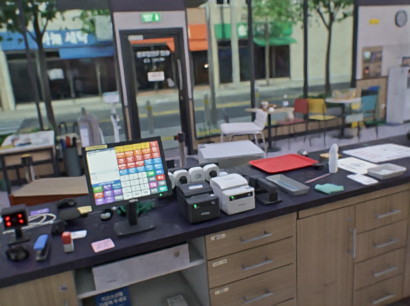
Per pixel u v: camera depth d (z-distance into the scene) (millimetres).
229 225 1593
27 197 2535
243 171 2260
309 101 6206
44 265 1340
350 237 1922
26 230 1649
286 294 1831
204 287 1709
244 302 1694
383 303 2138
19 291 1327
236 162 2830
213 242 1603
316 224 1812
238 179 1733
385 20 7186
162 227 1576
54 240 1531
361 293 2046
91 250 1424
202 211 1588
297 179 2046
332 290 1952
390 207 1993
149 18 5434
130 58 5520
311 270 1863
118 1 5257
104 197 1468
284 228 1739
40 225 1682
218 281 1656
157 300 1863
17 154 4191
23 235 1573
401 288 2174
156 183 1543
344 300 2004
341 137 6576
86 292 1461
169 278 2045
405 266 2146
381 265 2062
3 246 1512
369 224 1957
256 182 1834
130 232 1537
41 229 1647
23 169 5231
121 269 1482
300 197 1789
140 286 1991
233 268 1673
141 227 1576
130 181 1511
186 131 6066
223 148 3049
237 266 1679
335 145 2110
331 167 2101
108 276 1466
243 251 1675
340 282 1963
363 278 2027
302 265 1832
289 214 1734
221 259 1637
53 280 1367
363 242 1968
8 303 1321
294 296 1855
